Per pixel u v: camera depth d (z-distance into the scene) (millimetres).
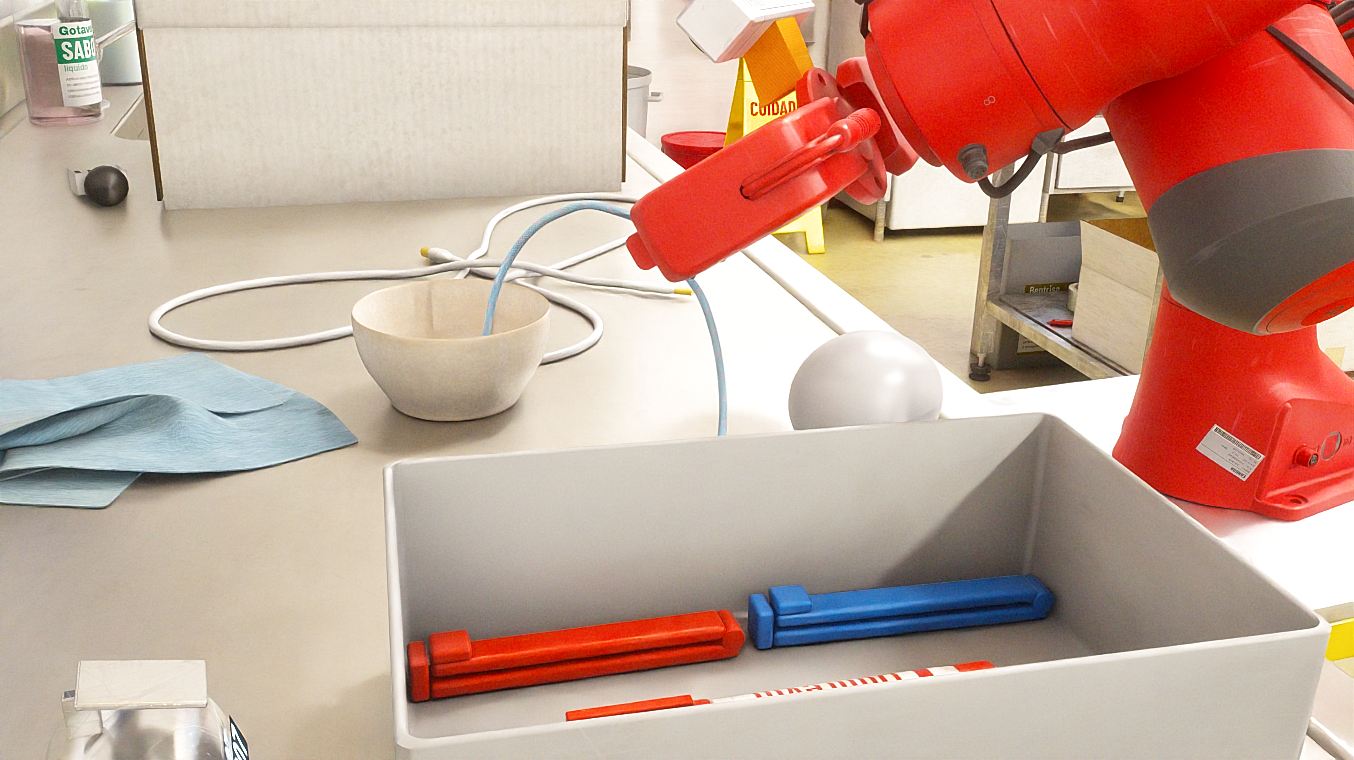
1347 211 463
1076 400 1135
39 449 569
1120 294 2434
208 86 987
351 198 1049
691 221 468
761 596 441
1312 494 943
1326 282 477
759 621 432
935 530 464
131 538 508
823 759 300
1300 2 450
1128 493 411
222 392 649
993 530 470
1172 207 505
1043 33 457
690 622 428
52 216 985
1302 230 467
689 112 4342
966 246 4048
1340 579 844
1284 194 469
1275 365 915
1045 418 457
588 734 282
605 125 1089
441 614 429
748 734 292
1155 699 318
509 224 995
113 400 585
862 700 296
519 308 675
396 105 1033
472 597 429
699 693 414
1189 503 945
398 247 925
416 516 414
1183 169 500
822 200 462
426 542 418
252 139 1011
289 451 585
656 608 448
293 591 473
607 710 366
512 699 408
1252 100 484
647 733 285
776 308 810
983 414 641
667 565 443
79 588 471
